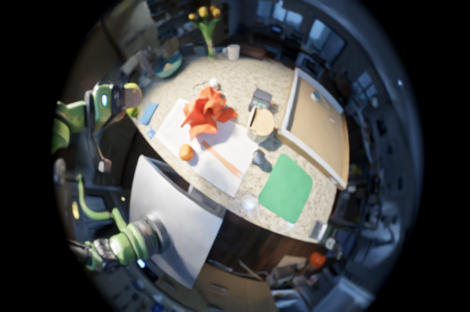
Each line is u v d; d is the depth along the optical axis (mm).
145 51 528
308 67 1328
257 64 494
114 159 816
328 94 428
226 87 432
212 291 441
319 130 396
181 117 393
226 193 334
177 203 288
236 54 458
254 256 1002
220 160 349
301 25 1194
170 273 196
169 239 248
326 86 1869
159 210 275
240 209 323
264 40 2353
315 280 473
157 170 335
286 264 931
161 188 295
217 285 555
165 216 272
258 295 495
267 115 313
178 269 212
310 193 334
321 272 731
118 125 760
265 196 330
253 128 300
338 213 918
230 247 1036
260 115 312
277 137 364
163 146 363
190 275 211
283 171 349
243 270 933
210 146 360
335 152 374
